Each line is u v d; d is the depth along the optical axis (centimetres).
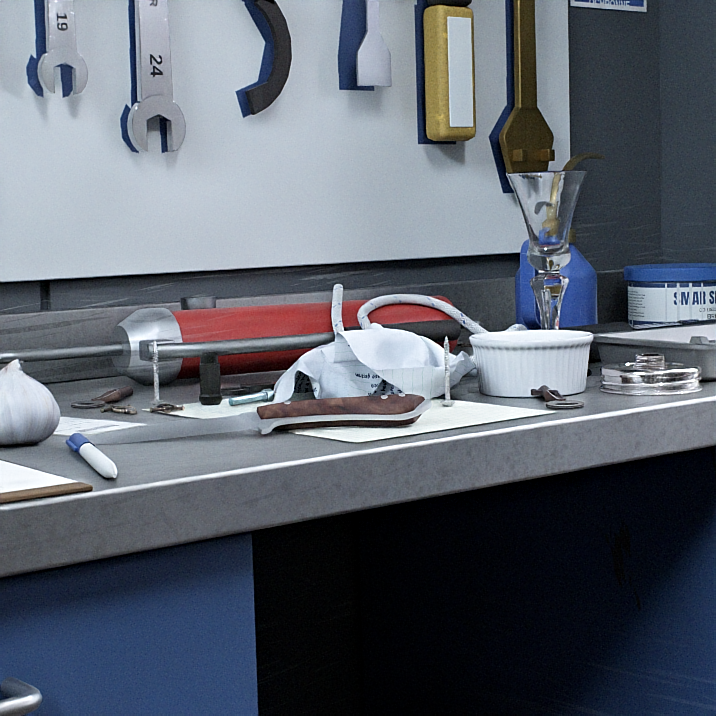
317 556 149.4
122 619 81.7
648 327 138.0
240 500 82.9
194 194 137.0
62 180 129.0
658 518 120.3
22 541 75.1
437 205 154.8
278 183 142.6
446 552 140.3
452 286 155.5
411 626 145.1
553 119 164.3
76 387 124.9
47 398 93.0
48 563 76.0
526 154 157.7
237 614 86.3
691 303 159.8
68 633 79.7
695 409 106.0
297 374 112.3
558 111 164.7
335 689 151.7
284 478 84.6
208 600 85.0
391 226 151.3
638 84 174.0
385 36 149.5
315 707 150.3
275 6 139.4
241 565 86.2
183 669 84.2
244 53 139.5
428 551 142.3
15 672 78.0
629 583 123.2
